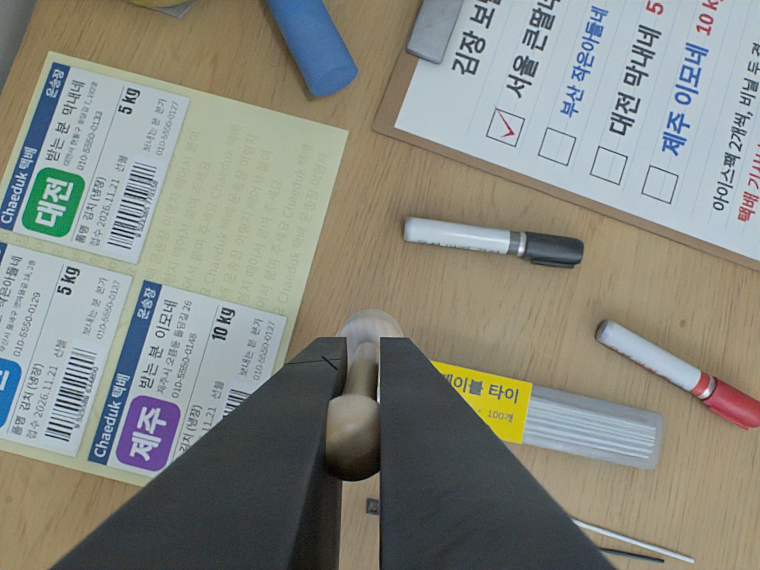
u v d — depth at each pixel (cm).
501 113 44.2
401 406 8.7
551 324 42.8
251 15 44.3
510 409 40.1
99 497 39.5
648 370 42.8
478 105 44.2
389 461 6.7
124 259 41.4
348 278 42.3
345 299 42.1
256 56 44.0
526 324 42.7
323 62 39.5
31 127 42.1
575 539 5.2
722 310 43.7
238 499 5.8
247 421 8.0
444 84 44.2
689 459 42.2
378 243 42.8
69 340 40.5
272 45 44.1
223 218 42.2
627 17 45.8
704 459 42.3
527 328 42.7
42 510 39.2
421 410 8.5
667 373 41.4
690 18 46.2
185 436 40.2
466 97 44.2
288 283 42.0
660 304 43.5
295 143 43.2
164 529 5.2
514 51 44.9
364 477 8.5
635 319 43.2
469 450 7.1
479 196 43.7
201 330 41.1
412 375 10.4
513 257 43.3
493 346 42.4
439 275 42.8
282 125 43.3
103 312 40.8
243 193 42.6
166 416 40.2
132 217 41.8
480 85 44.4
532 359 42.4
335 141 43.4
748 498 42.1
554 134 44.3
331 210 42.9
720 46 46.0
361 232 42.8
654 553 41.2
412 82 44.1
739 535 41.8
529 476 6.4
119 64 43.3
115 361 40.6
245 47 44.0
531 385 40.4
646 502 41.7
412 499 5.8
